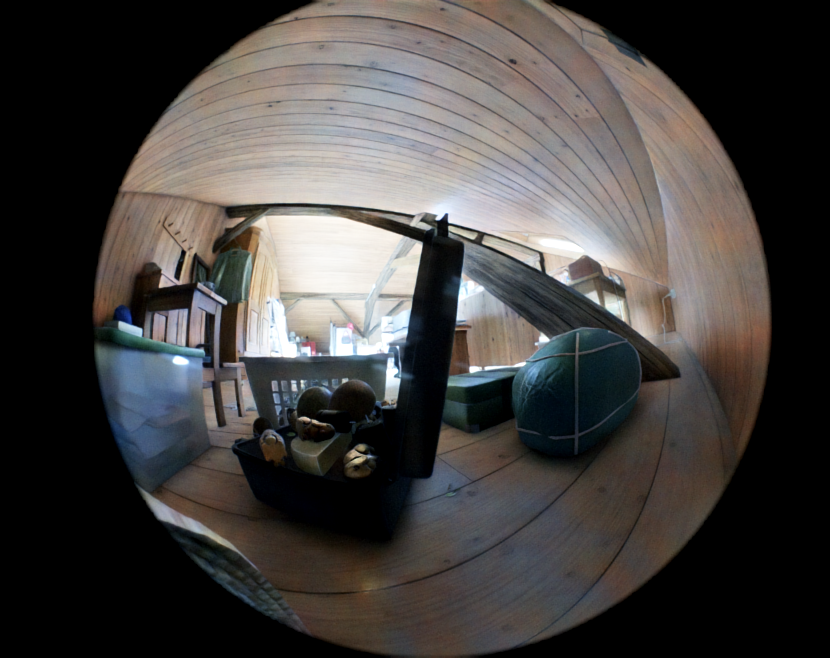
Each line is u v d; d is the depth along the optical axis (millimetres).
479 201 1508
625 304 1982
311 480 159
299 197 1726
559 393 303
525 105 315
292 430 320
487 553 125
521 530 152
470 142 619
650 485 106
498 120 429
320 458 184
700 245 171
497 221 2170
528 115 357
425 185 1313
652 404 332
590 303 805
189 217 828
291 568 65
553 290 979
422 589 77
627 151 282
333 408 294
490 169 848
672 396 296
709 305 197
